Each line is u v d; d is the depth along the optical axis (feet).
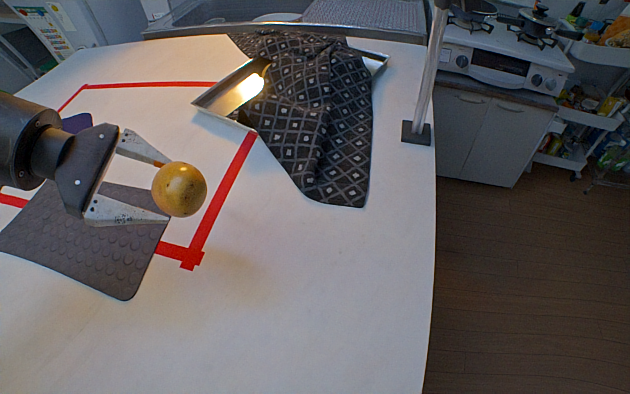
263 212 1.659
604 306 3.510
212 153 1.949
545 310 3.607
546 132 3.562
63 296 1.332
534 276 3.955
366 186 1.726
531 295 3.780
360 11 3.489
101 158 0.946
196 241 1.557
